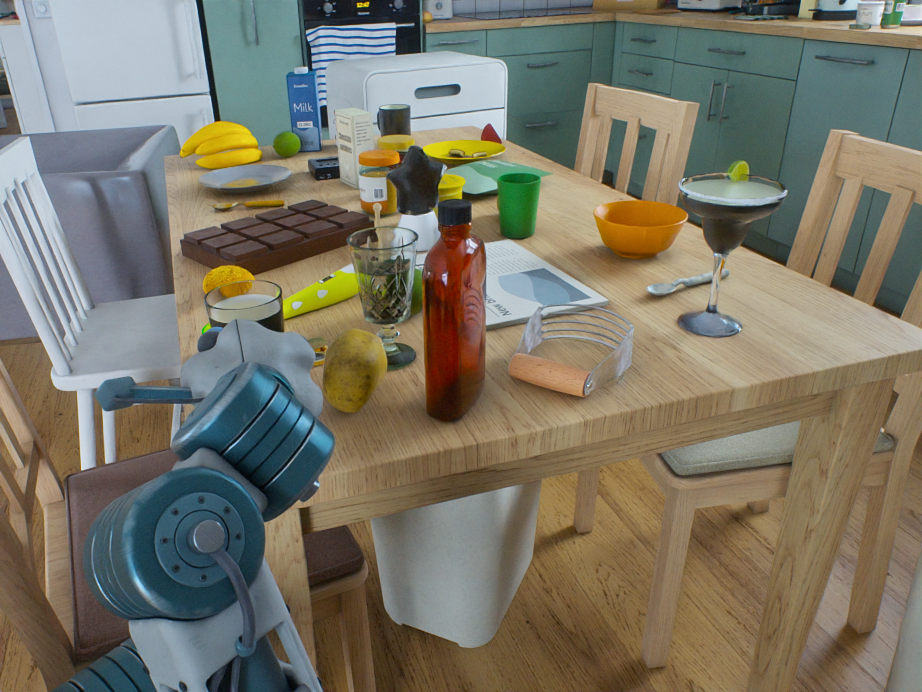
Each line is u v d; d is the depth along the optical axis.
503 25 3.710
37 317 1.442
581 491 1.653
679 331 0.916
